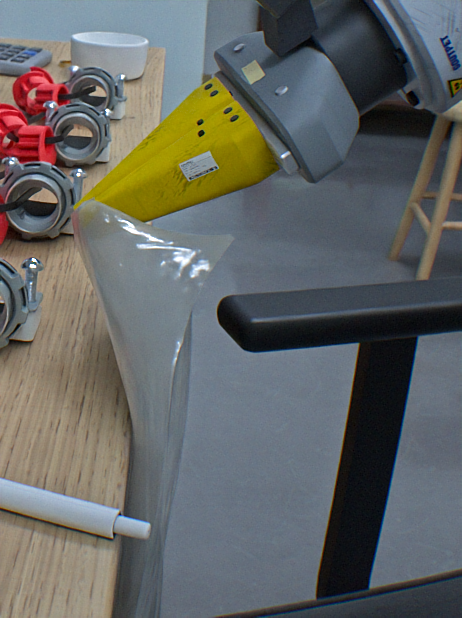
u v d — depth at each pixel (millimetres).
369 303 764
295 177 3553
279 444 1903
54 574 365
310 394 2091
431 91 501
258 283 2657
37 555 376
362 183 3506
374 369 784
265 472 1811
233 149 499
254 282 2663
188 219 3116
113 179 540
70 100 987
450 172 2494
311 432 1944
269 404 2052
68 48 1354
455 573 794
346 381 2144
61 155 854
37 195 784
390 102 3996
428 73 489
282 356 2259
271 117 484
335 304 762
